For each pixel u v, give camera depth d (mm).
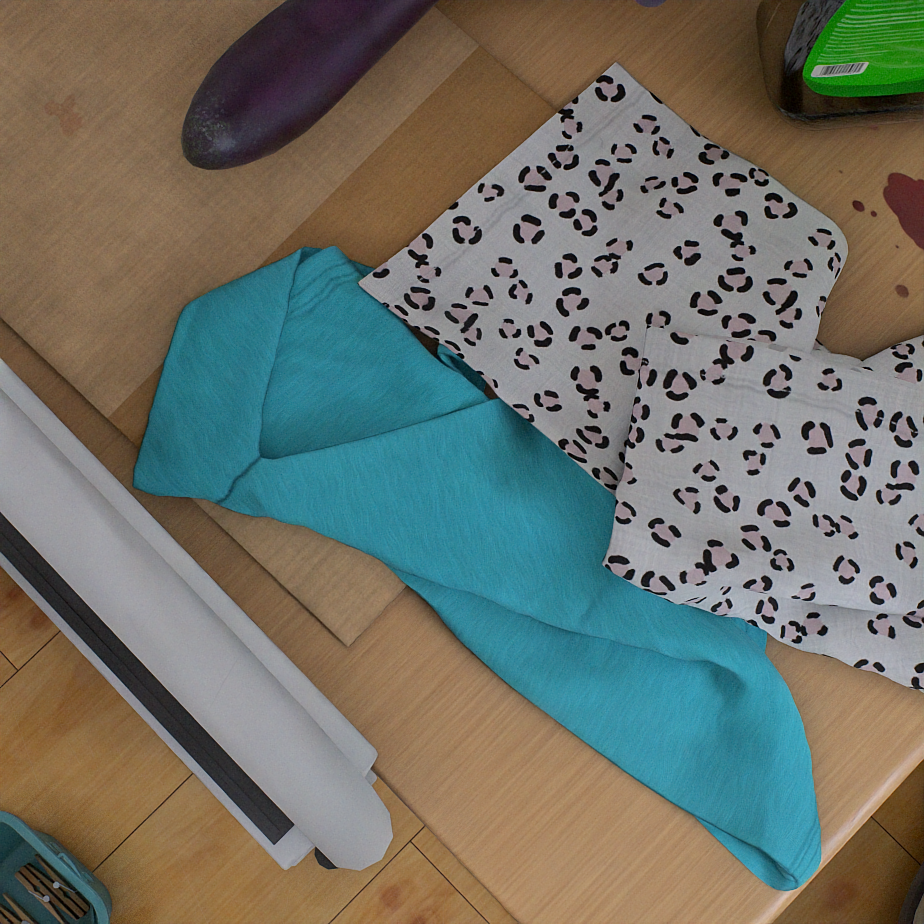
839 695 566
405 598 574
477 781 560
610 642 561
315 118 586
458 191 605
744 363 567
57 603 931
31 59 618
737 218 593
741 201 595
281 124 572
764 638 569
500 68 617
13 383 517
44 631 1319
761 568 533
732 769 548
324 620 569
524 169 605
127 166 608
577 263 596
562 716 556
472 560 558
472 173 607
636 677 555
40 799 1289
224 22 621
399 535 558
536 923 549
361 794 399
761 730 545
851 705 565
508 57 621
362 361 577
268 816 902
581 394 579
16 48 619
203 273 598
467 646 561
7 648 1316
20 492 379
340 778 392
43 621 1321
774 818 542
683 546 529
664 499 542
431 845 1280
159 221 603
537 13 625
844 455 562
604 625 551
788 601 566
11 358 595
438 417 563
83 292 597
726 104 616
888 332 596
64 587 930
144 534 505
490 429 565
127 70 617
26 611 1323
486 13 625
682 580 527
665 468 550
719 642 542
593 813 557
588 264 595
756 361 567
